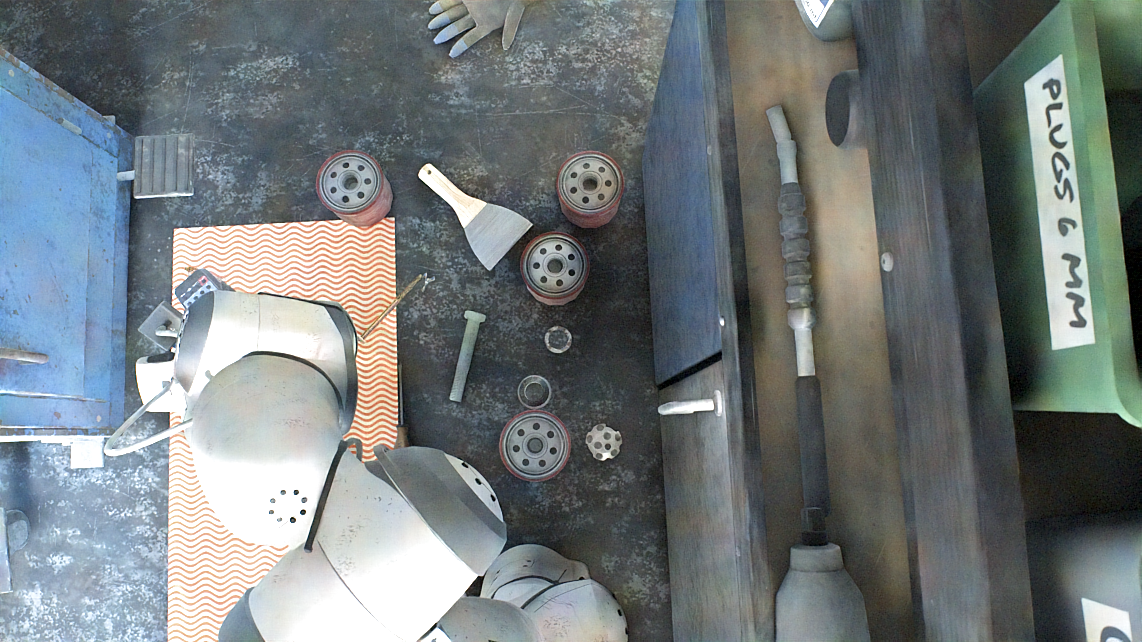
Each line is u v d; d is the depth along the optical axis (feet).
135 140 4.110
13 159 3.104
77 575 3.816
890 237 0.943
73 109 3.532
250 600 1.728
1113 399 0.653
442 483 1.746
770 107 2.068
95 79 4.158
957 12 0.830
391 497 1.737
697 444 2.649
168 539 3.837
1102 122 0.677
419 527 1.706
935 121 0.814
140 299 3.997
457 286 3.997
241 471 1.696
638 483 3.862
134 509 3.857
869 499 1.933
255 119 4.122
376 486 1.759
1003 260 0.853
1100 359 0.685
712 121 2.043
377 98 4.133
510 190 4.062
